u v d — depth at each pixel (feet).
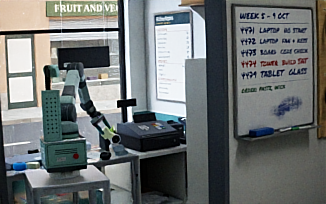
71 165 10.268
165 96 17.819
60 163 10.172
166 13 17.334
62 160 10.180
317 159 9.301
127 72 18.507
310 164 9.195
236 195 8.203
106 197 10.234
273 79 8.434
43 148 10.198
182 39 16.768
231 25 7.901
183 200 13.560
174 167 13.772
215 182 8.177
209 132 8.202
